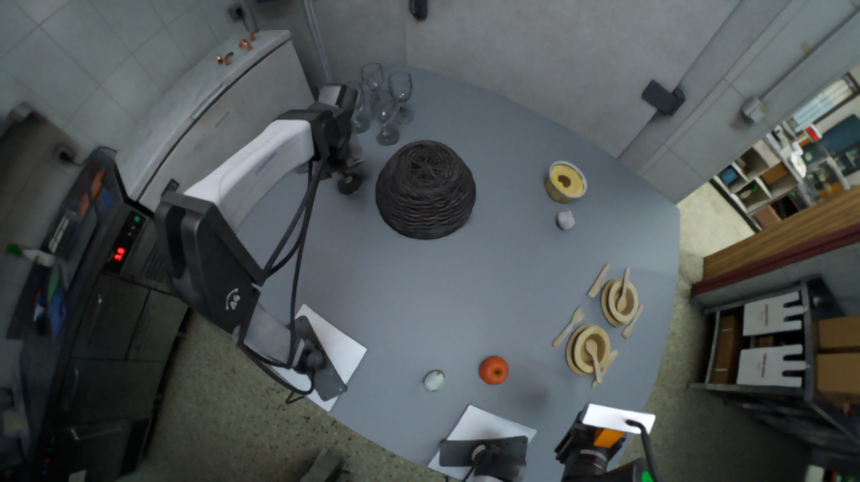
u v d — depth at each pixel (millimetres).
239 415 1008
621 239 638
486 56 820
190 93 741
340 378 495
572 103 801
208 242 159
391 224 617
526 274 603
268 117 1141
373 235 634
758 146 955
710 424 864
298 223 643
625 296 564
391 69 883
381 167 704
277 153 252
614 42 496
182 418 922
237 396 1052
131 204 584
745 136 401
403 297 582
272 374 243
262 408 1045
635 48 465
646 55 458
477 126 766
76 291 371
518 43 703
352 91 376
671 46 376
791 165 764
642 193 702
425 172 558
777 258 553
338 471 942
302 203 299
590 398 486
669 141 689
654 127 696
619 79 594
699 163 641
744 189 1531
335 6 888
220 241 174
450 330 557
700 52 321
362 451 1002
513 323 562
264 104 1064
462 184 575
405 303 578
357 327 556
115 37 372
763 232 763
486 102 812
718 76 354
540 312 570
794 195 827
